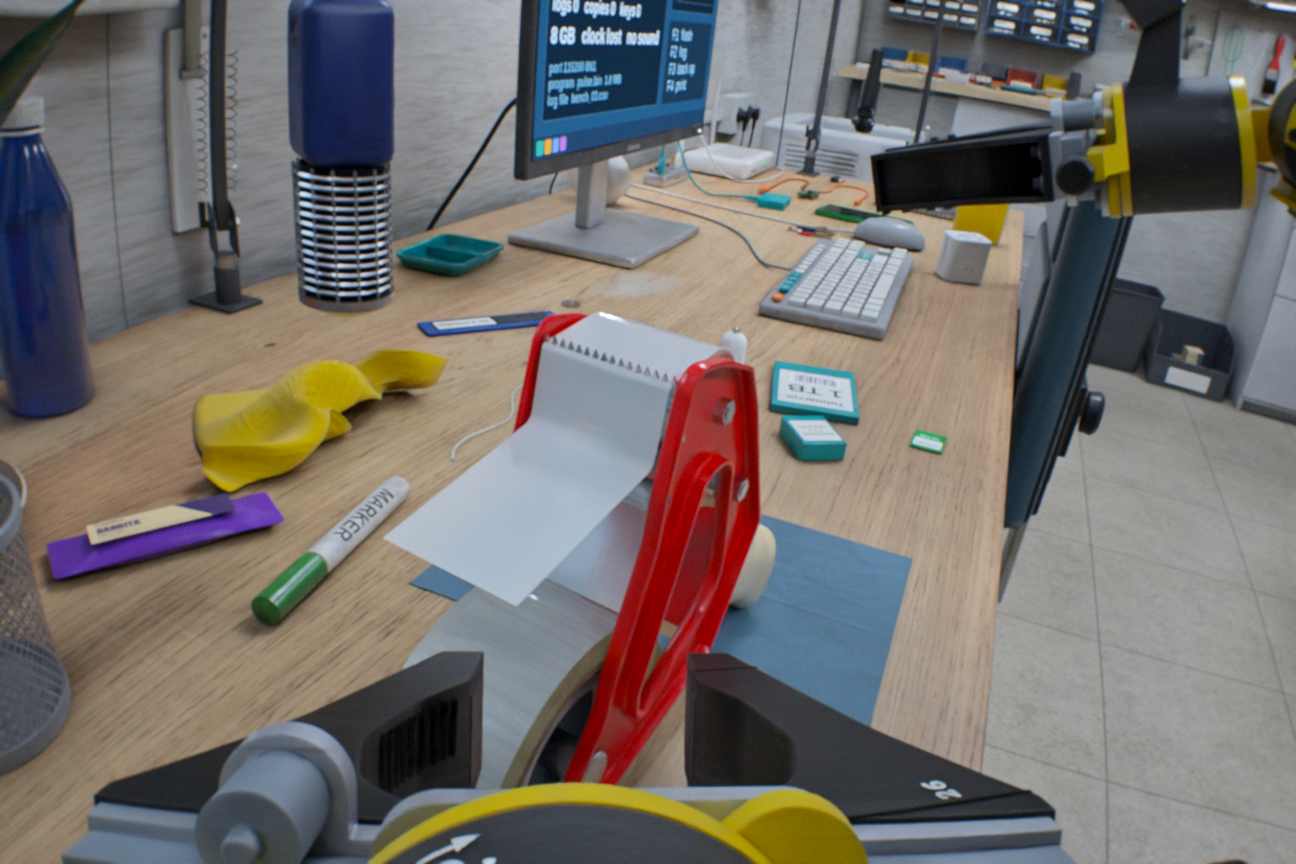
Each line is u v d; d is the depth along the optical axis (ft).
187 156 2.467
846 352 2.782
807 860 0.287
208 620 1.353
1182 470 8.176
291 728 0.344
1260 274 9.890
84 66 2.058
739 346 2.221
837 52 10.510
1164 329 11.129
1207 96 1.037
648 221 3.966
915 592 1.630
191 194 2.523
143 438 1.830
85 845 0.318
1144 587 6.258
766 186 5.327
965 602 1.618
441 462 1.875
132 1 1.936
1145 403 9.688
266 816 0.298
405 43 3.275
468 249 3.335
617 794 0.274
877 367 2.689
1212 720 4.982
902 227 4.129
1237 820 4.245
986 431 2.337
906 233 4.122
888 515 1.877
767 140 6.505
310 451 1.751
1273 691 5.252
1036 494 2.968
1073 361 2.752
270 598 1.342
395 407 2.088
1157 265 11.266
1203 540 6.981
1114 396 9.767
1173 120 1.054
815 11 9.000
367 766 0.447
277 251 2.958
